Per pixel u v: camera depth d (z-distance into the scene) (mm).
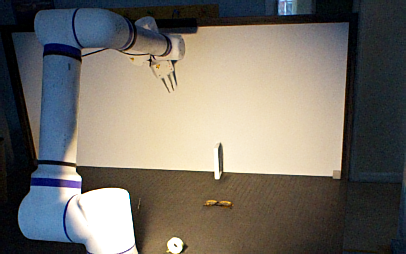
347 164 2449
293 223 1994
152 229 1988
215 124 2573
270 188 2395
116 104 2663
